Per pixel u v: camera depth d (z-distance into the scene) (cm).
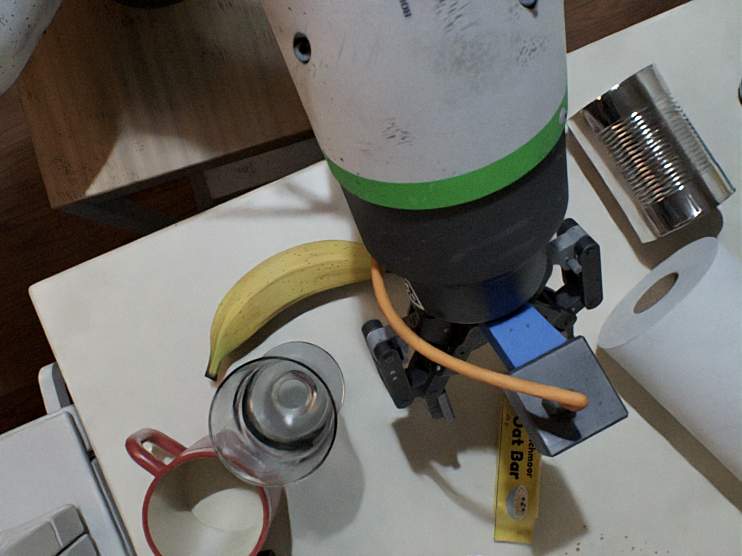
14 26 46.1
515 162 25.5
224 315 53.4
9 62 47.5
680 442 56.0
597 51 57.1
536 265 33.6
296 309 56.5
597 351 56.2
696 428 49.1
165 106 65.9
